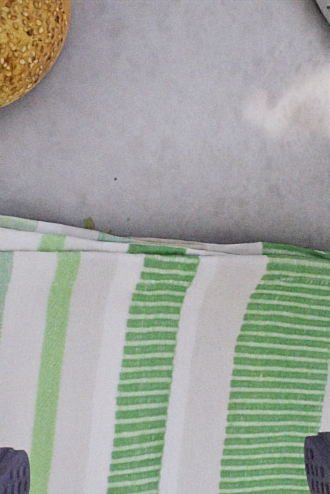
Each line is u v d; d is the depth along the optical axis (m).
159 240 0.193
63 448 0.177
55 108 0.173
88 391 0.181
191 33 0.197
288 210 0.233
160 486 0.199
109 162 0.184
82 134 0.178
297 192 0.235
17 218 0.161
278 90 0.222
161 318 0.191
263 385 0.221
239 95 0.211
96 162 0.182
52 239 0.162
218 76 0.205
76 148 0.178
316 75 0.232
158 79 0.191
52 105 0.172
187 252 0.185
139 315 0.185
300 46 0.226
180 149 0.199
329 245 0.250
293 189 0.233
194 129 0.202
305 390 0.230
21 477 0.120
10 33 0.130
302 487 0.234
